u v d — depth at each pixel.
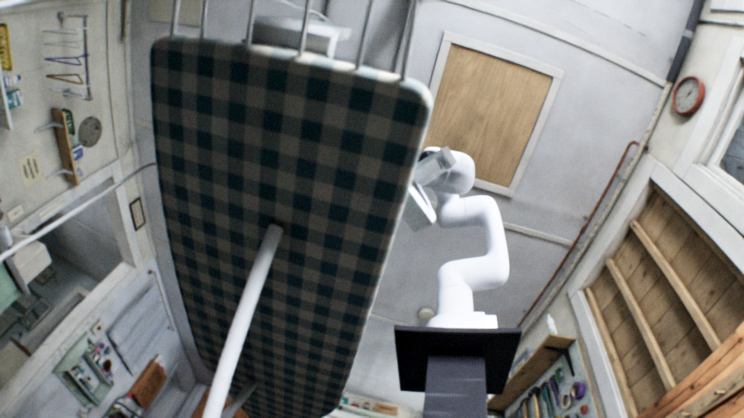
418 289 2.531
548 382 1.962
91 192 2.706
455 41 1.653
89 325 2.037
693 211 1.203
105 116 1.914
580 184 1.924
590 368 1.631
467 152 1.948
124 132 2.159
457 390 0.479
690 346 1.051
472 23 1.605
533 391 2.010
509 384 2.163
